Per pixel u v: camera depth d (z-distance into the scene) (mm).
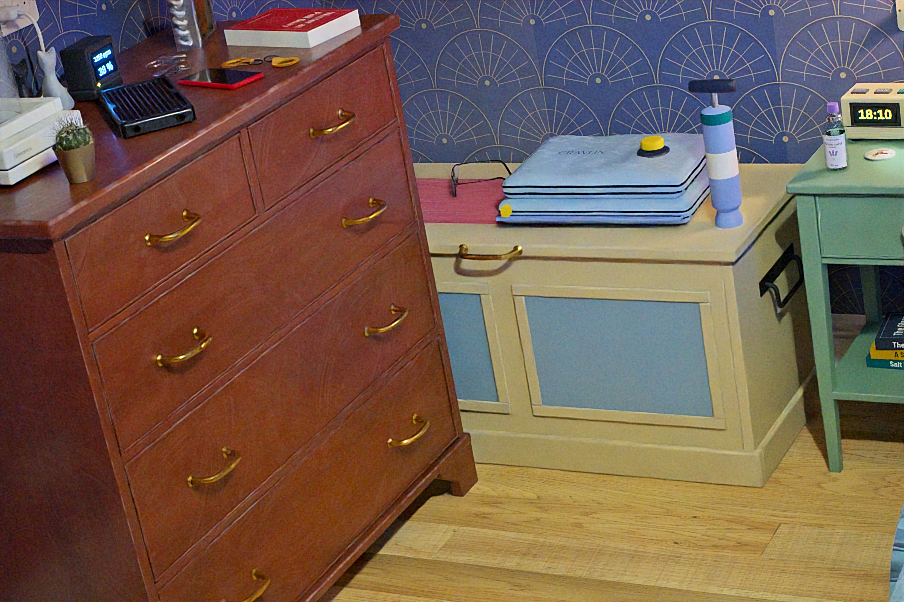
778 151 3857
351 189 3412
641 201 3613
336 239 3374
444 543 3648
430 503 3807
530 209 3702
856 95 3540
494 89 4107
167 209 2944
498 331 3781
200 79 3240
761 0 3738
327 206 3344
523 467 3882
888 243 3388
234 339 3113
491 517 3710
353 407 3442
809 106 3785
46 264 2736
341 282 3391
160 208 2929
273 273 3205
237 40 3460
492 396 3853
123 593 2959
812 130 3803
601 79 3976
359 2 4174
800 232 3456
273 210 3194
